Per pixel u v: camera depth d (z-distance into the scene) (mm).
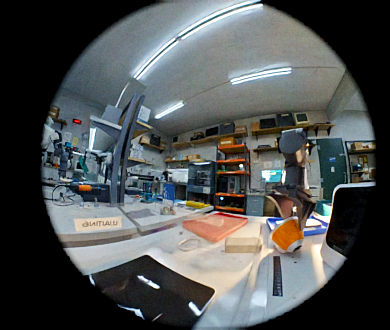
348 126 1395
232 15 591
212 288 106
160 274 124
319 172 1838
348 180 1330
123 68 1262
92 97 1687
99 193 489
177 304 69
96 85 1389
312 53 731
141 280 97
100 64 959
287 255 174
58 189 243
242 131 2813
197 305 71
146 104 2501
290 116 2197
